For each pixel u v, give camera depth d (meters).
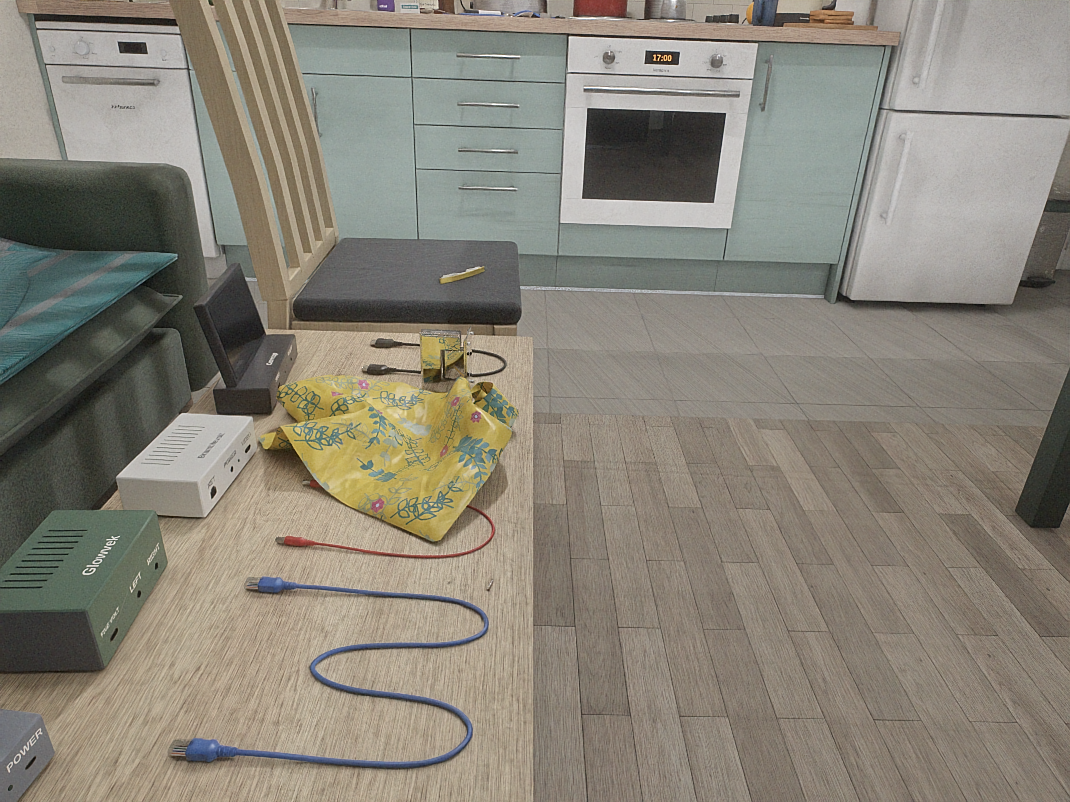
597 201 2.553
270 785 0.499
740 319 2.582
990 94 2.375
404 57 2.389
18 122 2.306
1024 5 2.264
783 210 2.612
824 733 1.053
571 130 2.450
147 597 0.650
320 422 0.836
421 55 2.386
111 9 2.288
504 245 1.601
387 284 1.335
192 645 0.607
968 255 2.608
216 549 0.718
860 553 1.426
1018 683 1.148
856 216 2.649
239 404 0.954
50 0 2.276
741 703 1.096
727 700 1.100
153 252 1.473
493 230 2.638
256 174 1.151
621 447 1.759
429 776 0.509
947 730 1.065
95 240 1.468
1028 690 1.136
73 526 0.639
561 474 1.643
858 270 2.632
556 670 1.140
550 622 1.232
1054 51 2.321
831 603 1.297
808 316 2.632
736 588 1.324
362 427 0.851
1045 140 2.439
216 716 0.547
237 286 1.025
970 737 1.056
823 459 1.740
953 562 1.411
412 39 2.366
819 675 1.149
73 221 1.452
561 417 1.884
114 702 0.555
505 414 0.924
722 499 1.576
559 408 1.929
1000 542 1.473
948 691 1.129
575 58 2.355
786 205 2.605
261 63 1.262
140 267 1.387
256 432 0.923
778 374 2.171
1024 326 2.614
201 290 1.597
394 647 0.613
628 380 2.098
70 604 0.555
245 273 2.769
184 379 1.572
